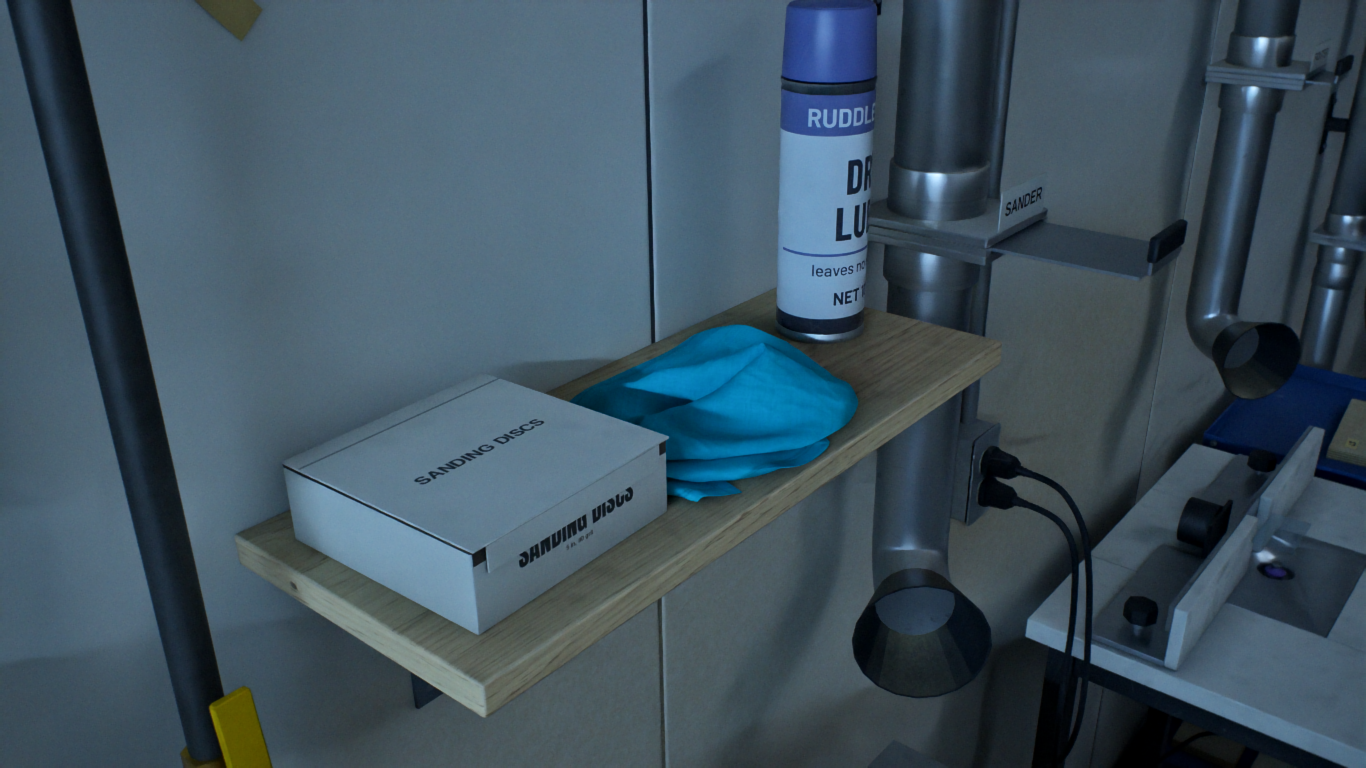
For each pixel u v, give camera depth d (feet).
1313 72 5.102
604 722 3.087
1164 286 5.918
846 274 2.733
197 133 1.813
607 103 2.491
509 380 2.481
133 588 1.931
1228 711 4.404
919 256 3.175
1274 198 7.193
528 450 1.984
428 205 2.195
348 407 2.174
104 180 1.497
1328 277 7.935
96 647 1.908
